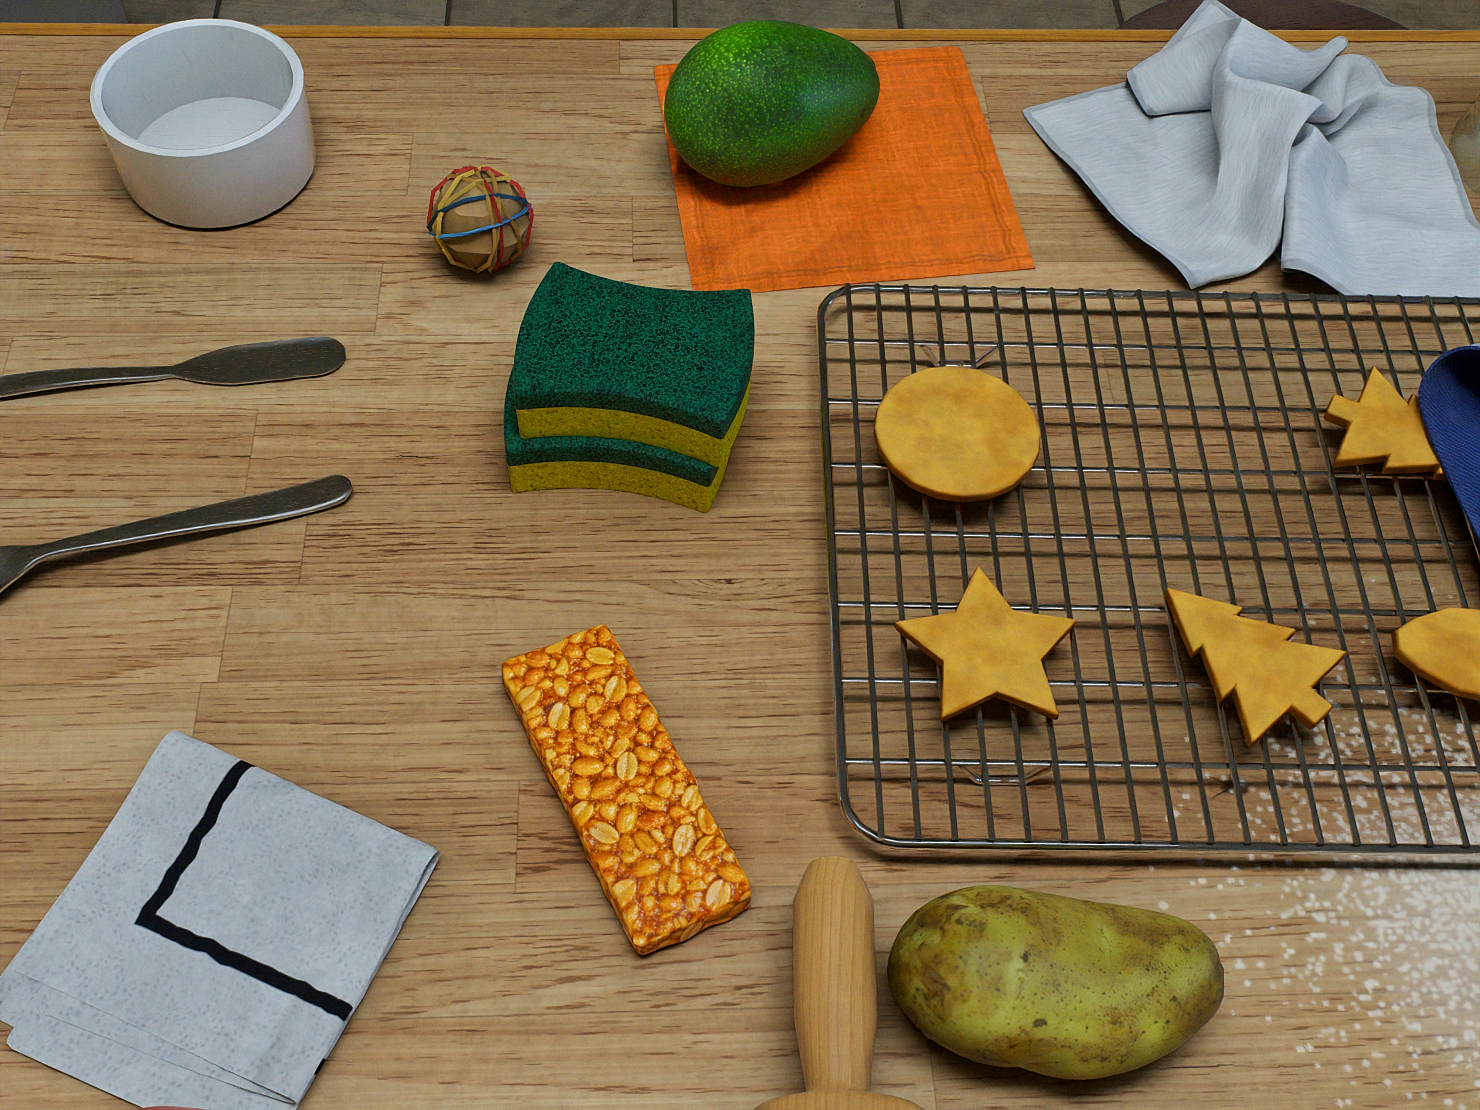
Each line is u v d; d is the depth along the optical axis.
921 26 2.254
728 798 0.575
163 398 0.667
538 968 0.537
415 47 0.796
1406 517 0.634
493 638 0.608
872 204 0.745
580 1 2.257
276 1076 0.507
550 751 0.566
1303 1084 0.525
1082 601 0.627
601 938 0.544
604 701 0.578
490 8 2.240
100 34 0.792
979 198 0.750
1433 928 0.557
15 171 0.737
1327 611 0.610
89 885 0.544
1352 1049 0.532
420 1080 0.515
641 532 0.638
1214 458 0.670
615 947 0.542
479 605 0.616
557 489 0.648
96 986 0.524
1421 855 0.557
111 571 0.619
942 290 0.696
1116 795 0.581
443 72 0.787
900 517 0.647
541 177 0.748
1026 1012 0.492
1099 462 0.666
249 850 0.551
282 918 0.539
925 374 0.658
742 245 0.727
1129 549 0.642
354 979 0.525
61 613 0.607
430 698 0.593
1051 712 0.573
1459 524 0.655
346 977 0.526
